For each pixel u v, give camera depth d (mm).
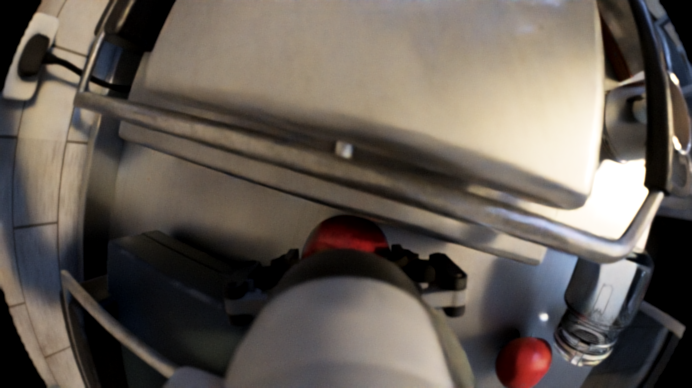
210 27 140
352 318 79
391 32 129
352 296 93
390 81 130
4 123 116
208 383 106
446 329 99
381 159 210
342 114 134
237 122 222
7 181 146
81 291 182
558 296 292
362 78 131
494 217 138
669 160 104
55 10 137
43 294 222
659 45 99
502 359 262
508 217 137
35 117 185
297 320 81
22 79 116
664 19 597
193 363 234
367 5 130
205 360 232
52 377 170
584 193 121
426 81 128
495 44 124
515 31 122
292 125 145
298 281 115
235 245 333
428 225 208
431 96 128
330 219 271
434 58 128
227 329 227
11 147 146
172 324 235
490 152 126
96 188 317
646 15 99
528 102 123
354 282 106
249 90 138
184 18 142
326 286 102
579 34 117
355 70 132
